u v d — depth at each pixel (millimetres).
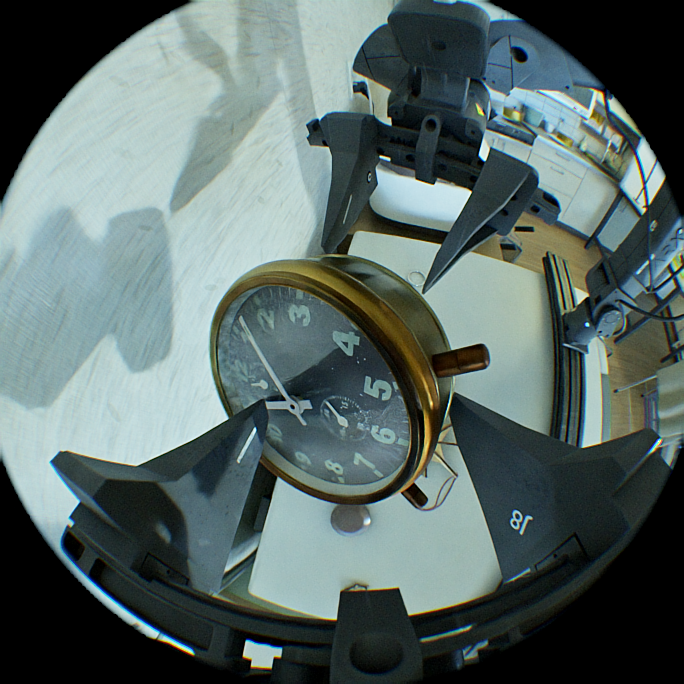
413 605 166
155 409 168
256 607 193
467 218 93
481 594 152
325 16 168
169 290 170
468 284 373
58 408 72
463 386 304
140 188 111
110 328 117
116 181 89
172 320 180
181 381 201
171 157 124
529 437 52
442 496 244
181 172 141
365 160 120
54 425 66
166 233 151
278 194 301
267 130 223
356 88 410
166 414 182
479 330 336
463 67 59
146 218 127
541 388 283
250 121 189
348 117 98
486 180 86
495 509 54
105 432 111
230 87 136
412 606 165
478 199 91
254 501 398
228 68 117
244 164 213
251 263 287
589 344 297
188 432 214
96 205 81
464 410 81
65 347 80
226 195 206
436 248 412
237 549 324
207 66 96
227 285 250
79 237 77
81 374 94
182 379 202
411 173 395
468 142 101
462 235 94
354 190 120
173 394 191
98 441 103
